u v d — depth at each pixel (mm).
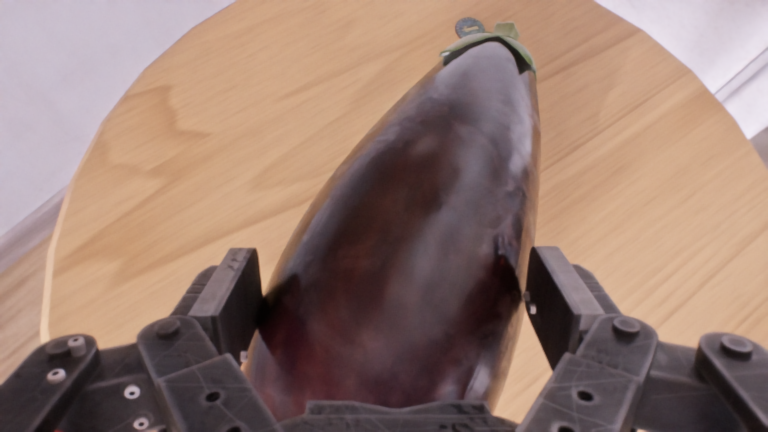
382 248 137
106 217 222
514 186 160
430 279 134
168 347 102
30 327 831
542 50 262
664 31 569
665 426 104
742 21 505
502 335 143
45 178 809
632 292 221
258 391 138
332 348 129
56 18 645
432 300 133
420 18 265
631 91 256
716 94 593
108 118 238
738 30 513
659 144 246
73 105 755
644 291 221
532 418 77
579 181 238
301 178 232
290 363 132
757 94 546
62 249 216
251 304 142
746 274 226
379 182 150
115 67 767
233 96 245
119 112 239
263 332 143
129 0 708
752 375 93
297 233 158
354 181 155
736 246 230
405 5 267
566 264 134
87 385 99
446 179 149
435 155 154
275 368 135
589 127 248
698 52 559
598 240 228
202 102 243
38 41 648
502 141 166
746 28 507
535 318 143
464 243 141
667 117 252
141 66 804
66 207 223
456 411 88
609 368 88
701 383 99
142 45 778
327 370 128
